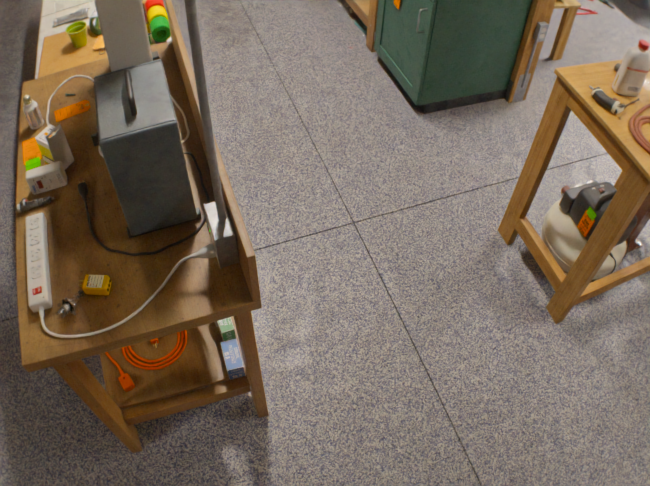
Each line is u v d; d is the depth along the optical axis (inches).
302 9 140.73
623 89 66.49
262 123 112.90
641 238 98.10
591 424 76.13
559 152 111.21
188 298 49.22
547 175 106.93
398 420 77.11
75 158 59.40
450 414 77.67
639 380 80.29
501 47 108.03
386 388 80.08
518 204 89.43
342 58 127.30
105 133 43.11
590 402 78.33
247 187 102.42
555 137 75.79
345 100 117.93
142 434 74.31
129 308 48.34
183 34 133.04
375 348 83.95
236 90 119.26
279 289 89.73
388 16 113.59
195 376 71.17
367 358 82.93
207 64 125.08
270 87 120.04
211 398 70.97
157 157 45.85
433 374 81.49
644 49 61.62
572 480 70.94
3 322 83.57
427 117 115.59
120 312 48.05
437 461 73.40
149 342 73.79
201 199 56.09
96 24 82.33
